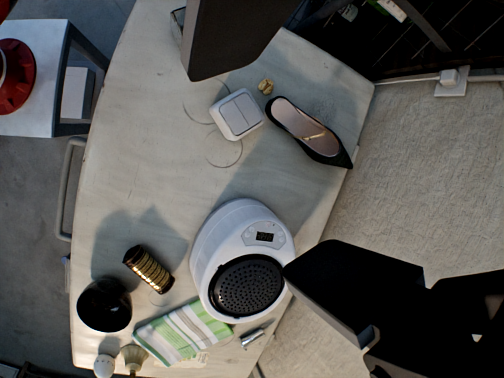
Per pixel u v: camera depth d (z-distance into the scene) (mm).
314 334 649
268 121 482
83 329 483
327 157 493
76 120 876
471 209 353
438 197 427
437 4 414
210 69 59
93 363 519
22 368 1199
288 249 431
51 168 1066
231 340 627
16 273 1122
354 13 630
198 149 457
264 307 453
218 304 418
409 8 332
